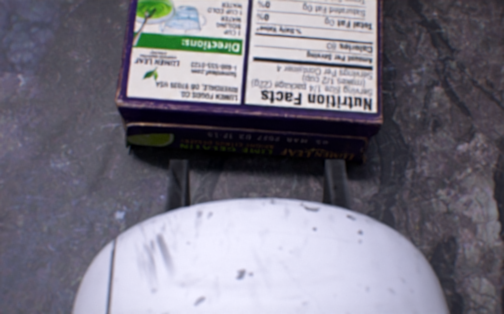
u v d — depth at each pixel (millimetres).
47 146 247
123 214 239
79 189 242
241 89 224
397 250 156
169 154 247
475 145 251
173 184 181
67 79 257
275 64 227
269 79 226
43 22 265
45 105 253
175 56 227
